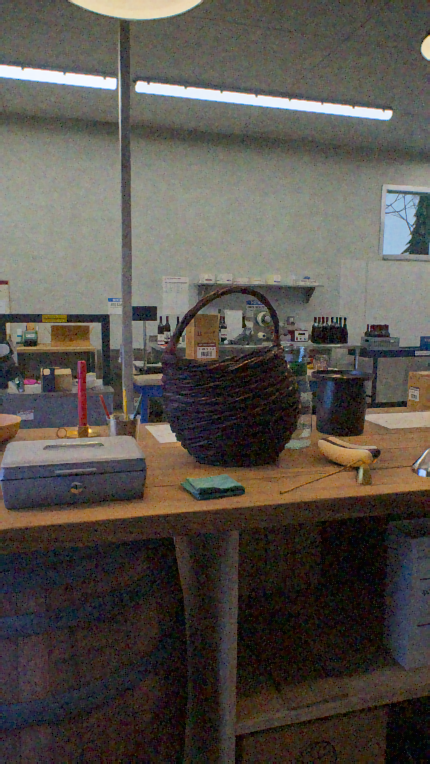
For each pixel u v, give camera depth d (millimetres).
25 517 928
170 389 1219
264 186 6466
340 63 4401
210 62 4408
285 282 6697
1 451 1332
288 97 5072
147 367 3856
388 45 4087
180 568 1480
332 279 6857
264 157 6419
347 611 1537
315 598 1603
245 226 6470
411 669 1296
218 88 4894
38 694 961
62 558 988
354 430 1519
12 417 1445
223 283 6224
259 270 6588
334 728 1266
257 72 4590
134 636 1065
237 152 6327
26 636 957
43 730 965
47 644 967
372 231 6915
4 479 947
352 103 5246
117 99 5237
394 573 1326
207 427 1203
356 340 7061
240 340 6065
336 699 1191
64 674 978
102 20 3767
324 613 1526
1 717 946
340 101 5213
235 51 4211
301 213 6633
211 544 1179
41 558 974
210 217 6345
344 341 6459
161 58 4345
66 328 5474
